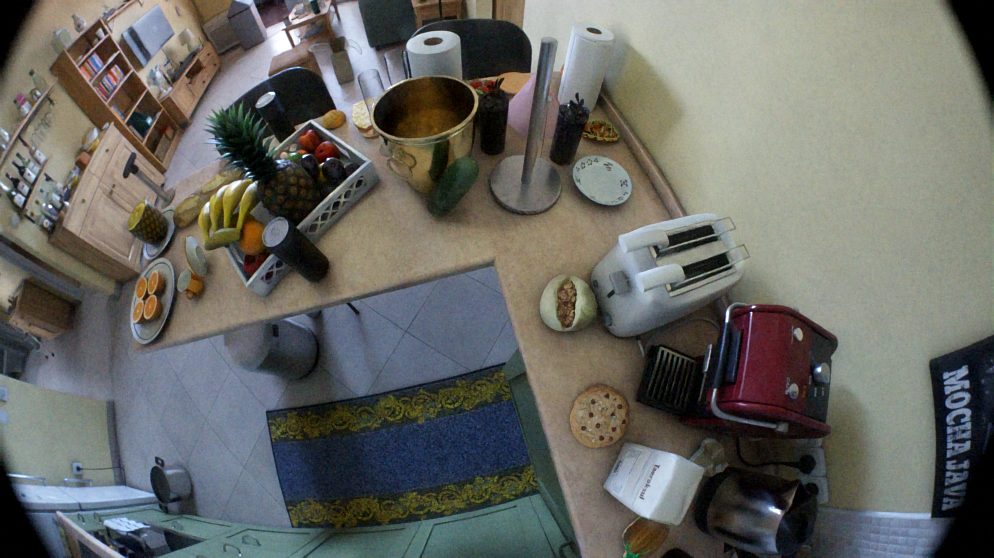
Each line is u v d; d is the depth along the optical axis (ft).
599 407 1.621
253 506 3.310
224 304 1.841
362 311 4.855
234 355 3.128
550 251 2.061
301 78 2.659
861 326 0.777
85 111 2.786
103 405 3.069
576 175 2.262
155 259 1.973
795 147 1.025
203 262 1.851
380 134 1.626
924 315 0.402
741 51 1.109
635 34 1.889
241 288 1.899
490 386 4.418
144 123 5.181
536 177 2.236
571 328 1.734
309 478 3.673
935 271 0.344
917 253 0.439
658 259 1.413
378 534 2.962
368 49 8.265
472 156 2.385
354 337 4.677
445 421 4.199
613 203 2.153
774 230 1.313
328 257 2.015
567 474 1.502
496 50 3.096
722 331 1.073
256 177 1.525
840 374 0.897
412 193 2.233
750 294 1.590
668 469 1.046
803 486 0.779
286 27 7.167
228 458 3.608
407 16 7.334
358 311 4.820
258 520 3.210
